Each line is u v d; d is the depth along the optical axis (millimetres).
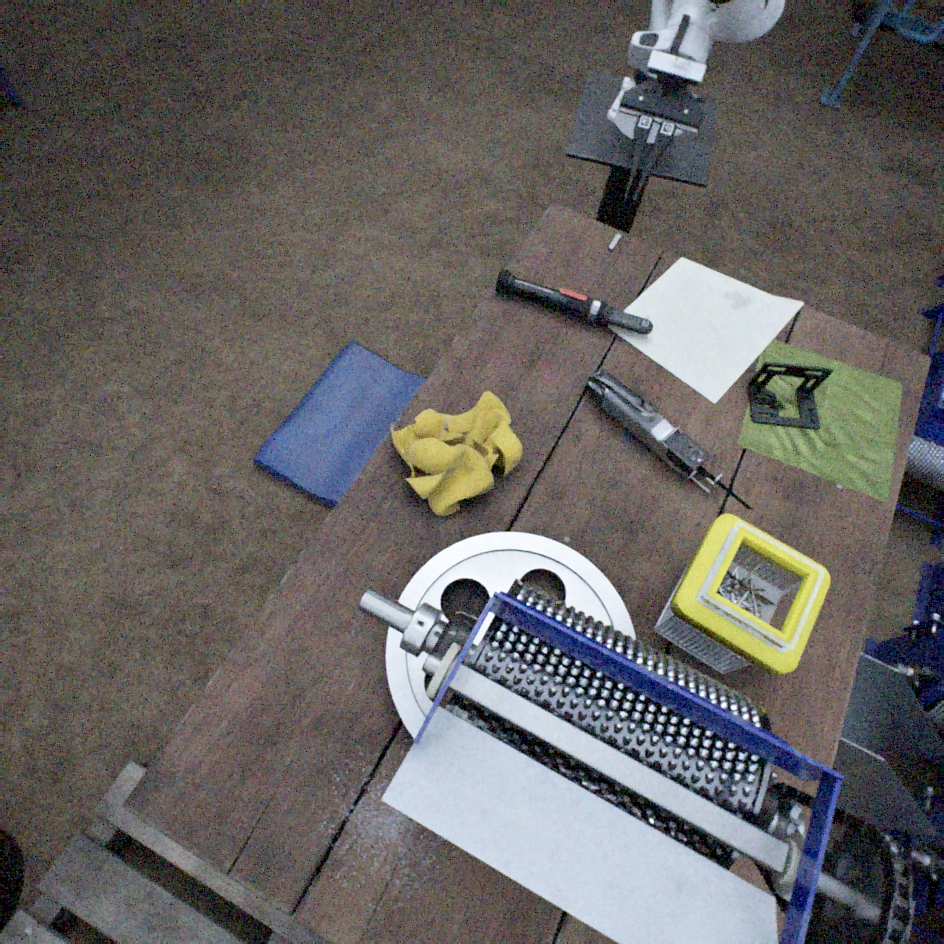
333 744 721
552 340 1003
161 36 2636
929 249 2405
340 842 679
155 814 678
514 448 864
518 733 502
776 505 901
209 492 1750
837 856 448
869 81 2873
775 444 946
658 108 1066
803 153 2606
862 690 1242
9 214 2144
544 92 2660
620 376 982
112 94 2453
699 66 1005
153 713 1493
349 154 2401
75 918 1310
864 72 2902
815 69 2883
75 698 1494
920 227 2457
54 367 1891
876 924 384
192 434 1826
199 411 1861
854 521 899
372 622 785
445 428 876
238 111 2463
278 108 2489
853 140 2670
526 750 502
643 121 1076
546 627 445
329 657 763
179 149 2345
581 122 1535
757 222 2401
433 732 430
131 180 2257
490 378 962
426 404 933
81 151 2303
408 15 2835
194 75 2540
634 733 495
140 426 1825
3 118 2349
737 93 2757
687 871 407
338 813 691
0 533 1656
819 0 3155
